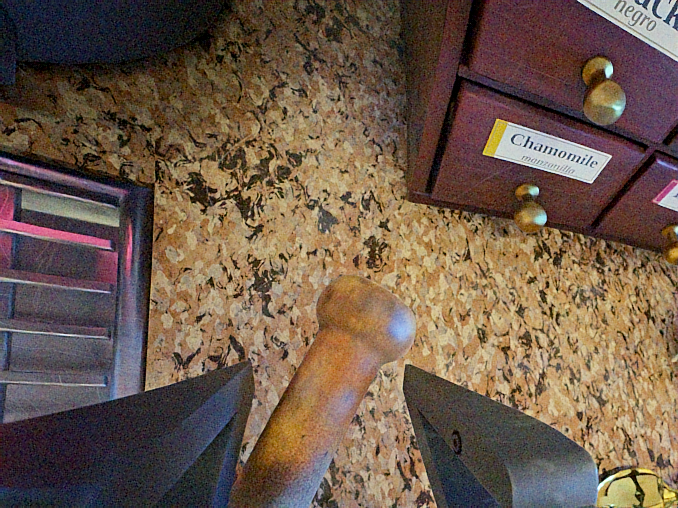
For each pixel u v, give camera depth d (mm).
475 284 279
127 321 180
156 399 74
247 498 98
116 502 52
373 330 110
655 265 371
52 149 182
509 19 163
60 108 187
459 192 259
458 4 160
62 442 55
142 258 188
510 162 241
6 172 173
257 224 216
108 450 56
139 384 178
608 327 327
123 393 174
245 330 204
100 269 197
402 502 228
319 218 235
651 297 359
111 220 200
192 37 208
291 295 219
